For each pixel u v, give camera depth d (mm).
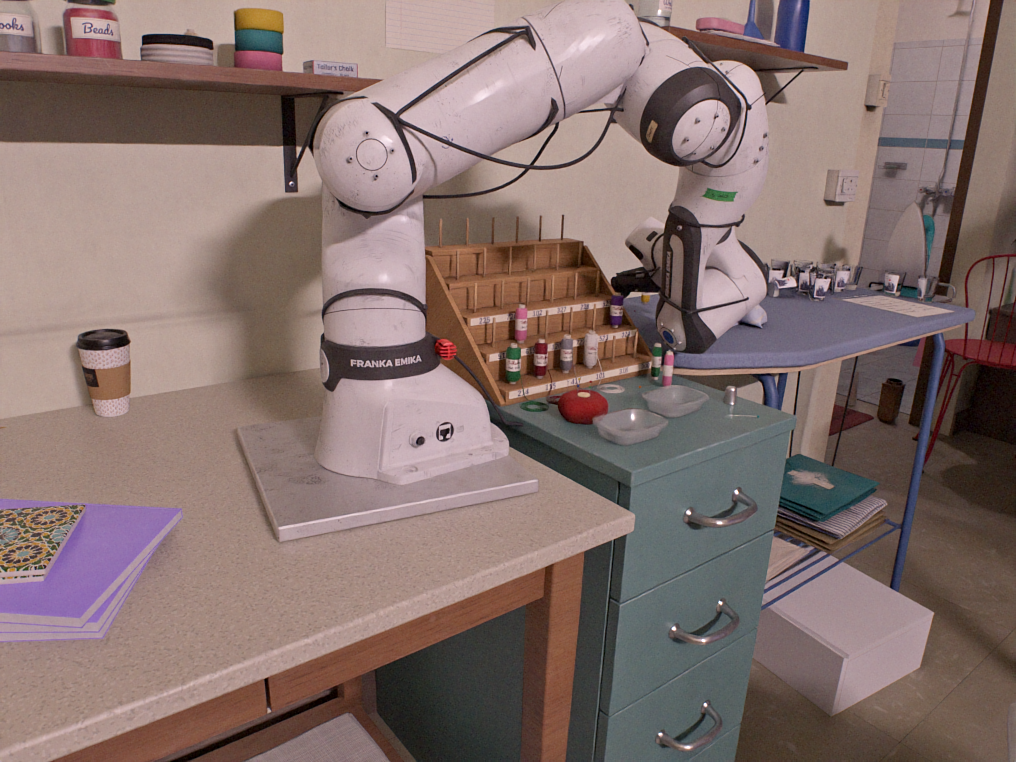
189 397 1056
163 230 1032
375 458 784
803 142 1919
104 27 806
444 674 1231
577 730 958
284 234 1141
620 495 826
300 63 1088
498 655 1084
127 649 536
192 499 762
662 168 1618
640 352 1182
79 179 952
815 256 2095
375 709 1495
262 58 913
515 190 1390
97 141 954
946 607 1913
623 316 1199
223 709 583
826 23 1851
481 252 1120
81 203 961
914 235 1779
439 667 1242
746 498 929
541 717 830
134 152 984
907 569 2089
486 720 1144
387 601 607
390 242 776
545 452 919
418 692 1323
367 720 1296
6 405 967
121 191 987
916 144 4617
